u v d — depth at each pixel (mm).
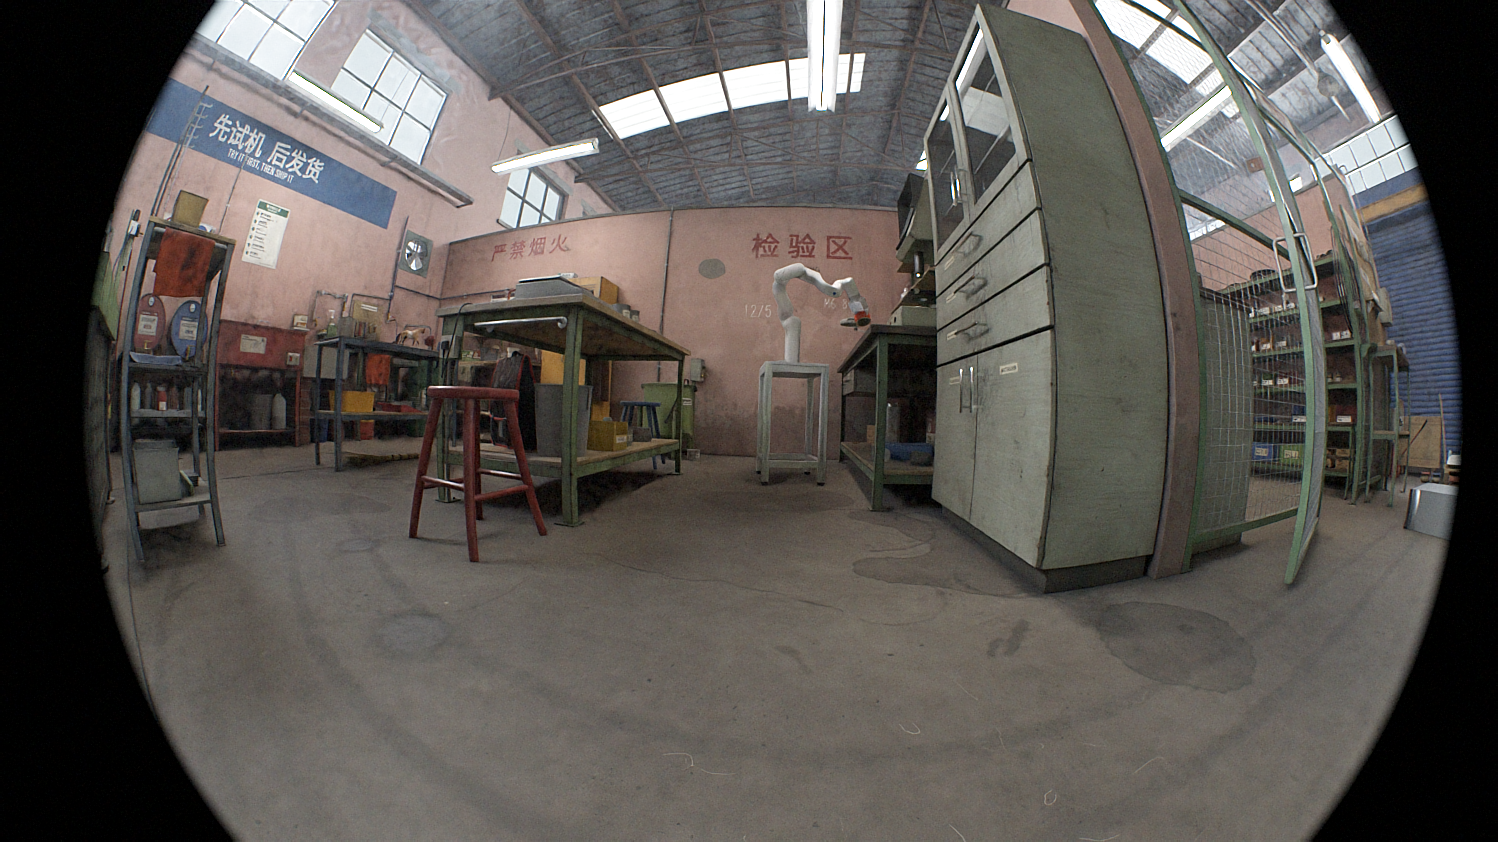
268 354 1535
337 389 1464
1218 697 277
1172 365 769
